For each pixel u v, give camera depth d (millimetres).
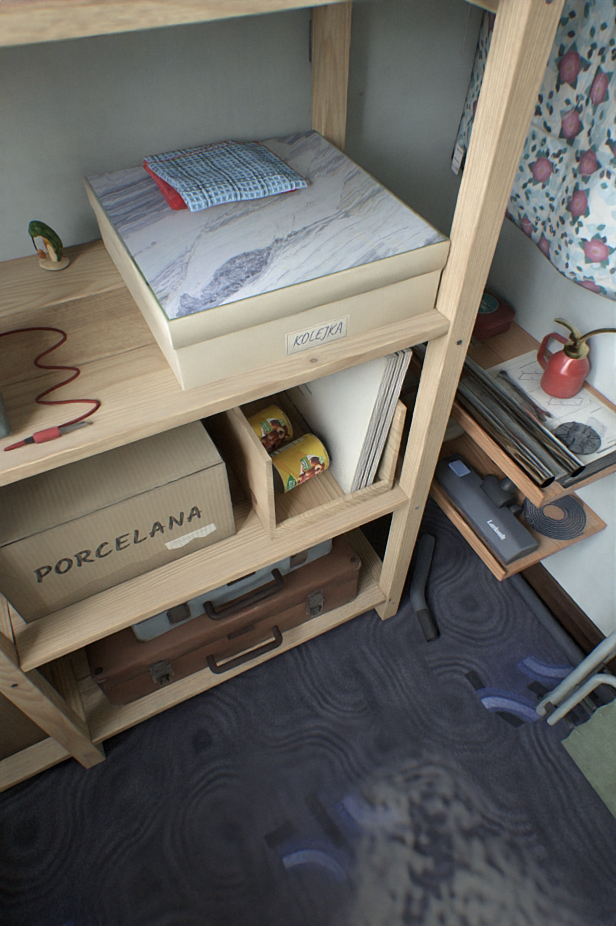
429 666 1430
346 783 1270
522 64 575
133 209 781
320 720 1350
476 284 764
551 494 987
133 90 833
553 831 1219
